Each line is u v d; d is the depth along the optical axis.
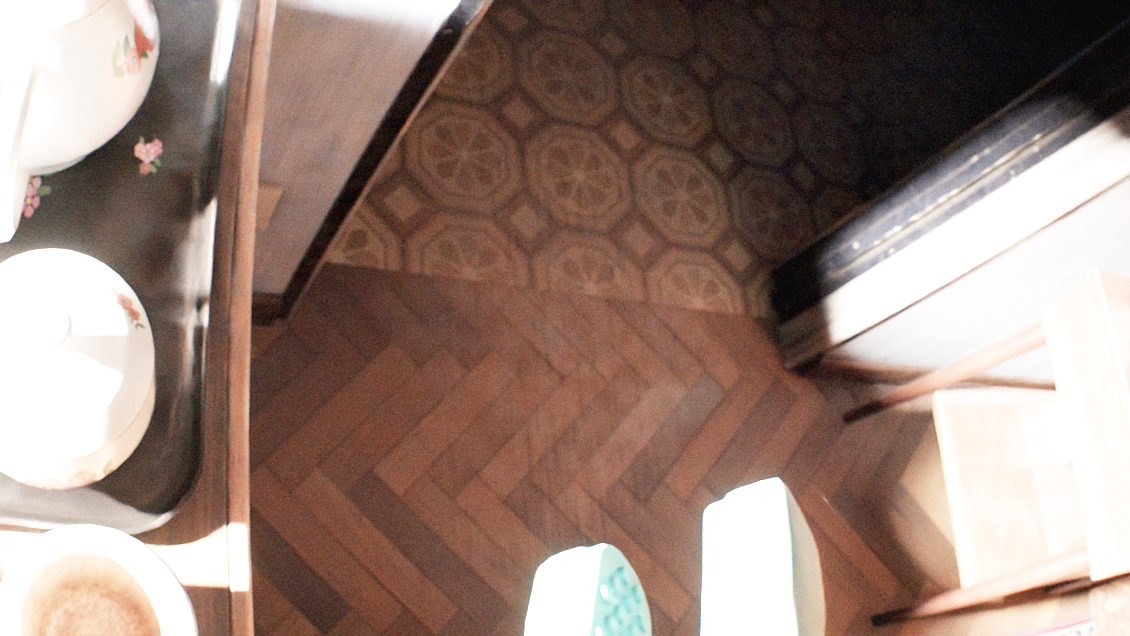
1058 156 1.203
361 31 0.779
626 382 1.521
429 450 1.328
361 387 1.316
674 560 1.439
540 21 1.730
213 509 0.449
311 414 1.268
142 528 0.413
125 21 0.415
